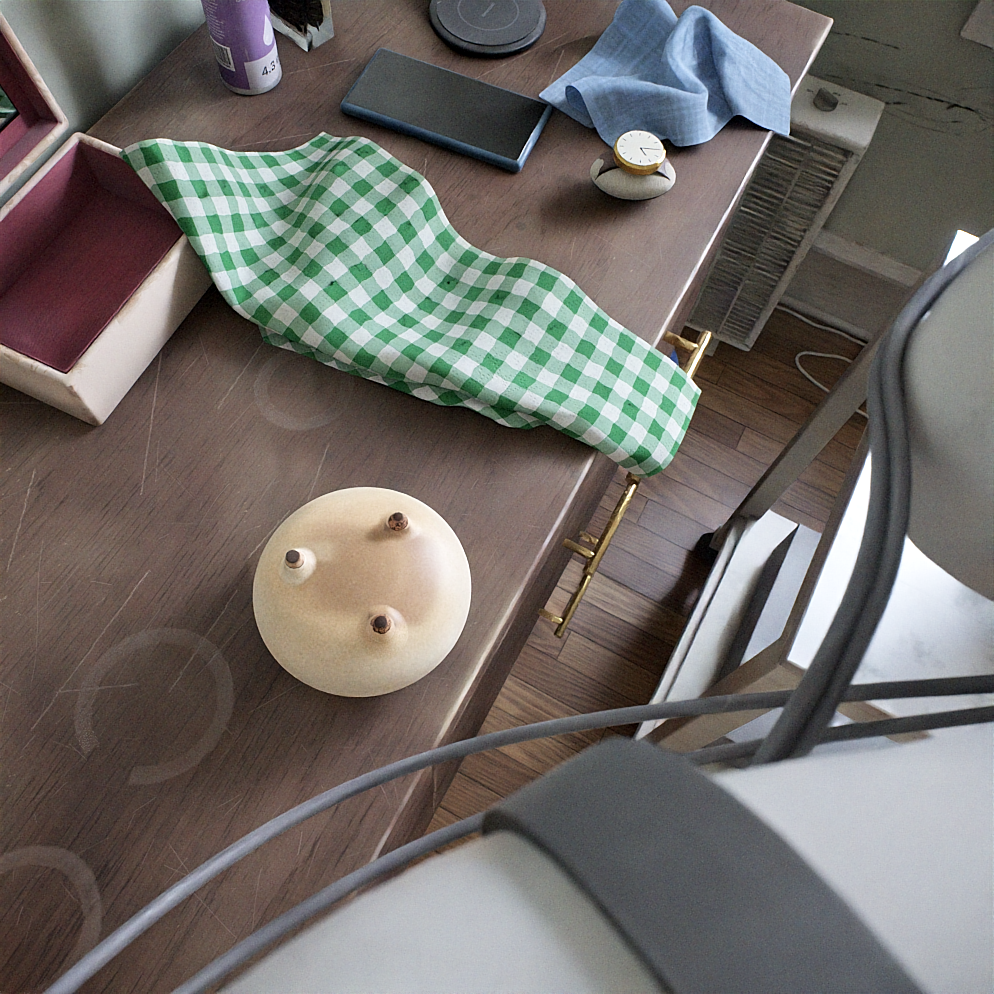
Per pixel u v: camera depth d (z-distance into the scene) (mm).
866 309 1618
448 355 539
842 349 1661
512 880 76
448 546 463
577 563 1440
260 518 518
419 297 583
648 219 637
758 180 1300
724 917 66
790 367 1635
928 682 192
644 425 560
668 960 64
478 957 69
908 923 66
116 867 433
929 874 69
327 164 601
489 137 649
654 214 639
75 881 429
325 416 550
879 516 154
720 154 670
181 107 656
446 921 73
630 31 701
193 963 417
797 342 1661
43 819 440
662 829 73
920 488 167
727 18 739
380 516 458
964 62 1194
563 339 558
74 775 450
